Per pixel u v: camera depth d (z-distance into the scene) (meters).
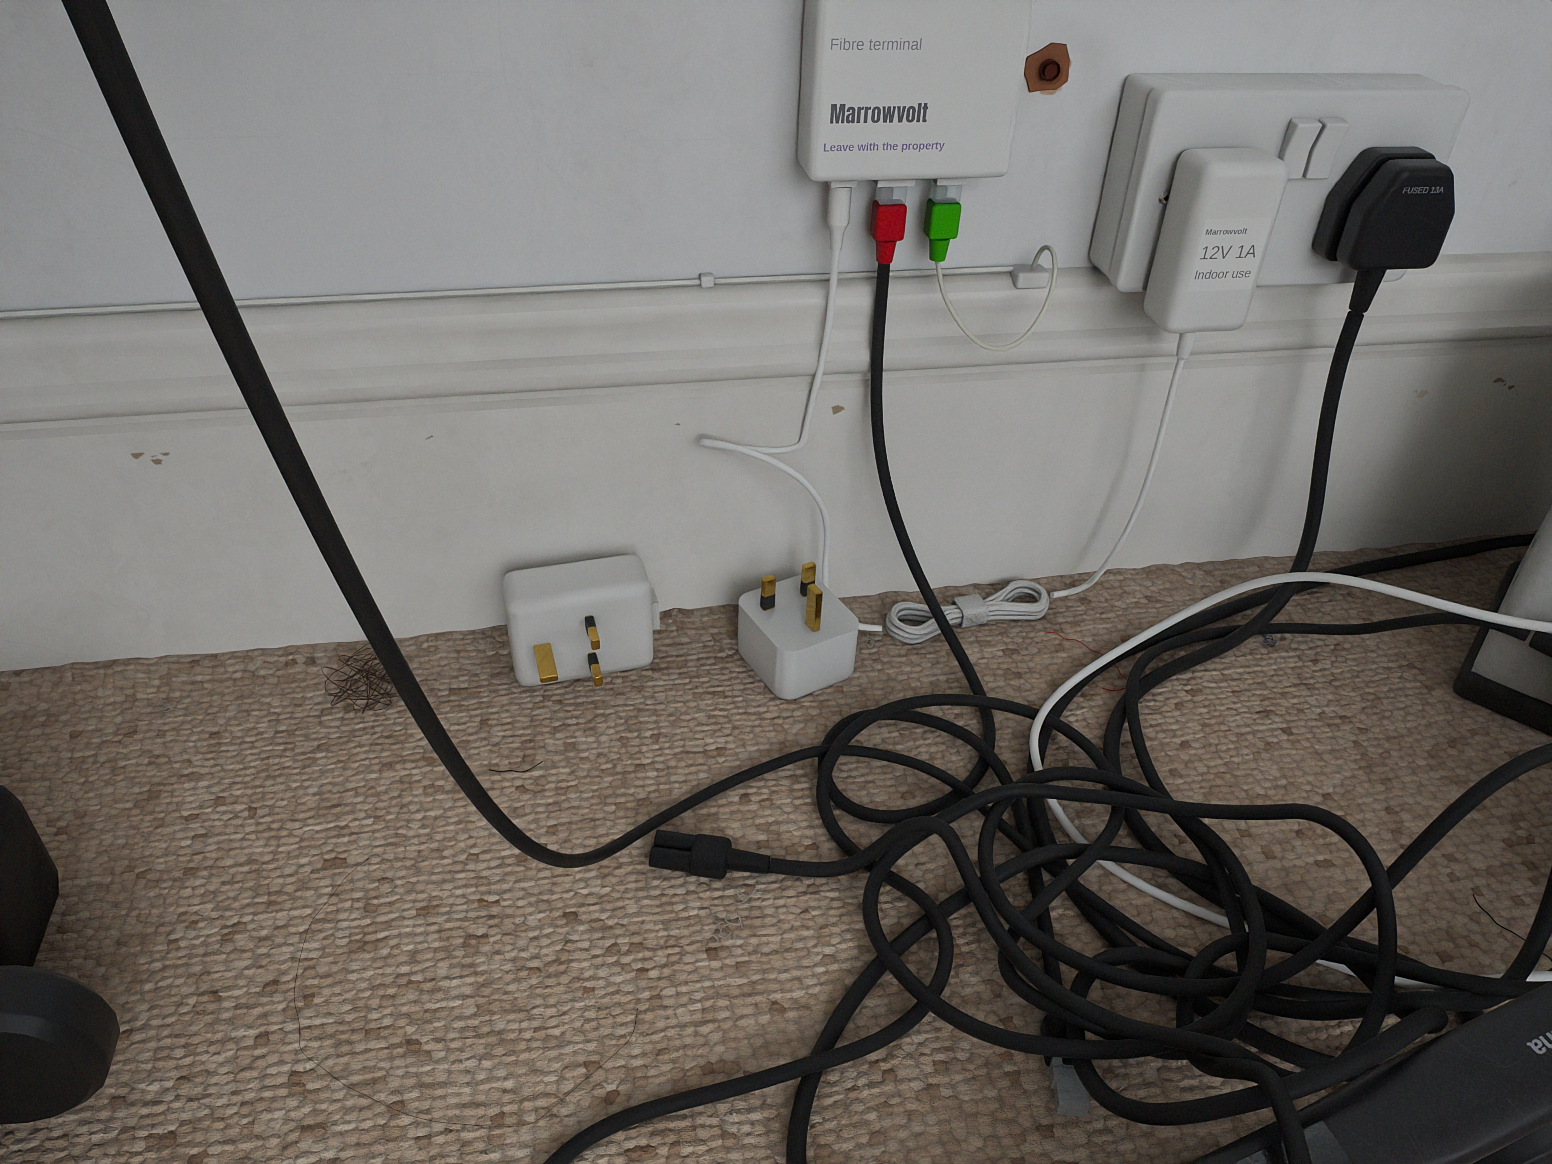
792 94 0.458
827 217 0.476
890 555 0.586
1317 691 0.553
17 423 0.461
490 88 0.435
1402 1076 0.327
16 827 0.396
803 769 0.500
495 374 0.484
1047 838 0.465
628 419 0.510
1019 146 0.488
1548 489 0.649
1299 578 0.471
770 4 0.436
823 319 0.507
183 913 0.428
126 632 0.526
